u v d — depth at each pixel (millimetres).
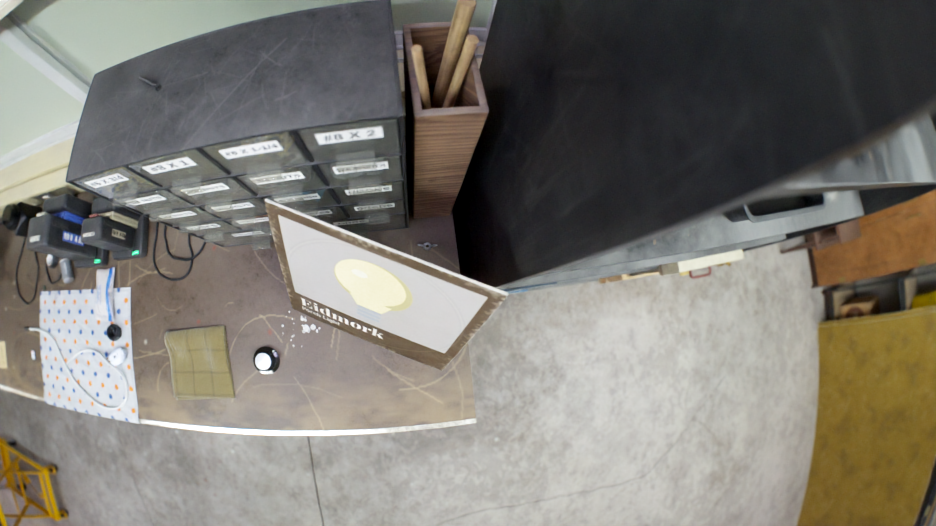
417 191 539
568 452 1392
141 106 300
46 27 323
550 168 305
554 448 1399
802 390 1365
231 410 613
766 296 1525
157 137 290
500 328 1528
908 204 652
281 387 626
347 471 1387
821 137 62
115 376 619
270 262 679
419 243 686
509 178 432
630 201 190
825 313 1474
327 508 1341
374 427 610
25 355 617
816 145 65
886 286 1034
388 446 1415
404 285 443
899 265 737
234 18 469
